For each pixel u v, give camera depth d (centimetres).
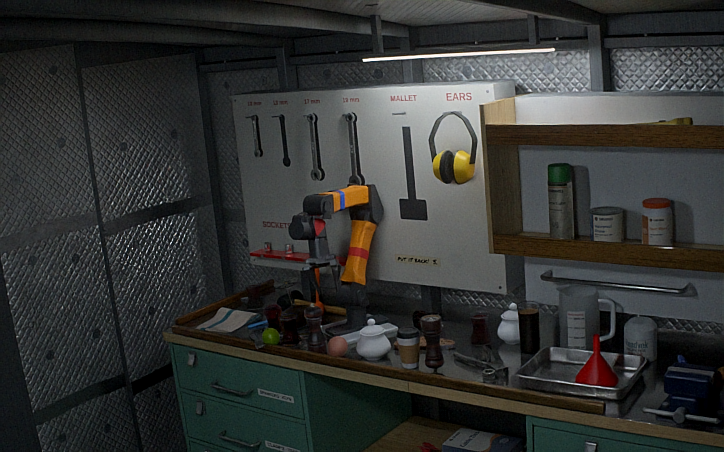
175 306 337.3
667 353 234.1
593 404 204.0
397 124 271.2
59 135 291.1
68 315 298.0
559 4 216.6
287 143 300.1
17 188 279.0
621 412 203.1
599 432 206.8
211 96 344.0
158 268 329.8
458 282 271.3
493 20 261.0
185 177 337.7
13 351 281.0
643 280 235.0
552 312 275.1
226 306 317.9
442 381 229.6
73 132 295.3
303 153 296.8
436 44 275.1
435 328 236.3
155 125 324.5
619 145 212.0
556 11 215.4
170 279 334.9
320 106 287.7
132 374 322.1
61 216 293.8
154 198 326.2
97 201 306.1
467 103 254.7
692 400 187.0
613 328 238.1
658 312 234.3
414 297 306.7
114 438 316.1
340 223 294.2
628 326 230.5
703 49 227.6
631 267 236.3
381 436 297.5
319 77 309.6
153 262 327.6
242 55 329.6
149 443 329.7
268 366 271.5
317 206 255.9
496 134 232.1
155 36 263.1
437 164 254.3
